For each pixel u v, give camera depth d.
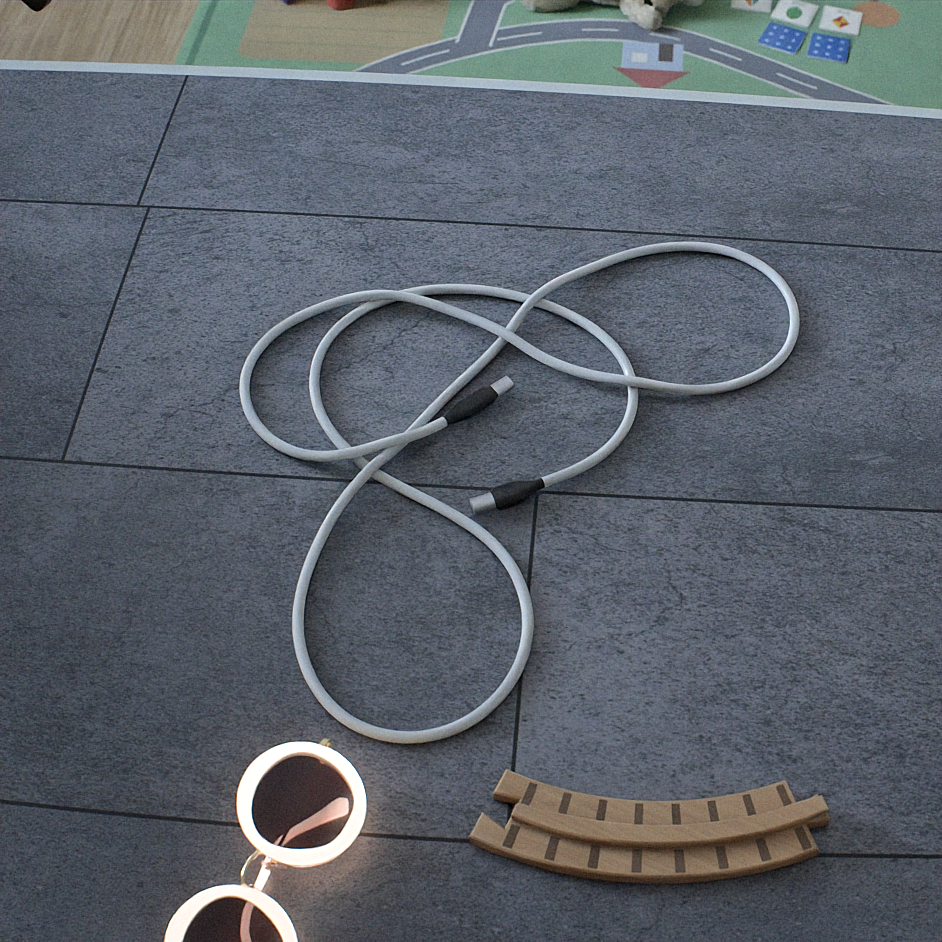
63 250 0.940
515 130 1.056
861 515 0.873
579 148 1.051
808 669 0.803
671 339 0.945
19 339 0.889
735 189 1.040
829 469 0.892
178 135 1.021
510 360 0.920
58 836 0.691
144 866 0.688
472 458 0.870
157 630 0.773
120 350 0.892
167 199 0.979
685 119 1.082
